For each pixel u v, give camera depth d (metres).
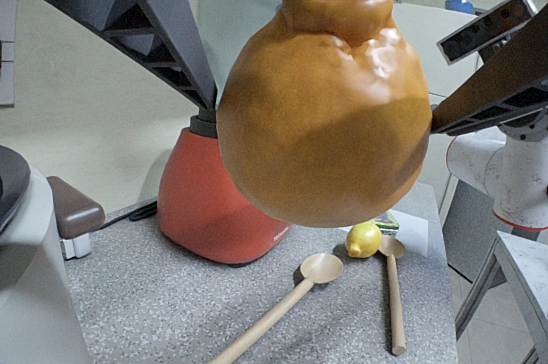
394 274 0.343
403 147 0.065
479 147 0.346
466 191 1.887
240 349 0.211
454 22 1.184
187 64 0.054
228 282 0.310
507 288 1.753
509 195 0.277
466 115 0.066
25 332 0.052
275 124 0.063
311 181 0.067
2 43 0.204
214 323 0.248
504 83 0.050
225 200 0.308
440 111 0.079
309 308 0.289
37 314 0.060
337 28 0.058
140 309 0.243
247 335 0.224
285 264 0.362
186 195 0.322
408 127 0.064
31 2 0.220
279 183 0.069
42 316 0.063
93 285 0.255
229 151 0.078
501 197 0.291
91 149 0.362
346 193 0.068
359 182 0.066
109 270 0.284
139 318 0.233
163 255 0.334
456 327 0.771
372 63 0.059
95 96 0.345
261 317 0.267
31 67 0.250
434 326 0.274
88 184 0.371
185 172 0.325
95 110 0.351
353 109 0.059
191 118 0.342
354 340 0.251
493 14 0.170
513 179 0.269
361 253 0.378
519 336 1.271
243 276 0.325
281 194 0.071
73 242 0.277
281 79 0.061
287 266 0.359
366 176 0.066
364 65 0.059
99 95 0.350
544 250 0.599
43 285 0.067
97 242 0.327
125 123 0.406
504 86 0.051
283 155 0.065
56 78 0.284
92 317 0.217
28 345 0.052
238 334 0.241
